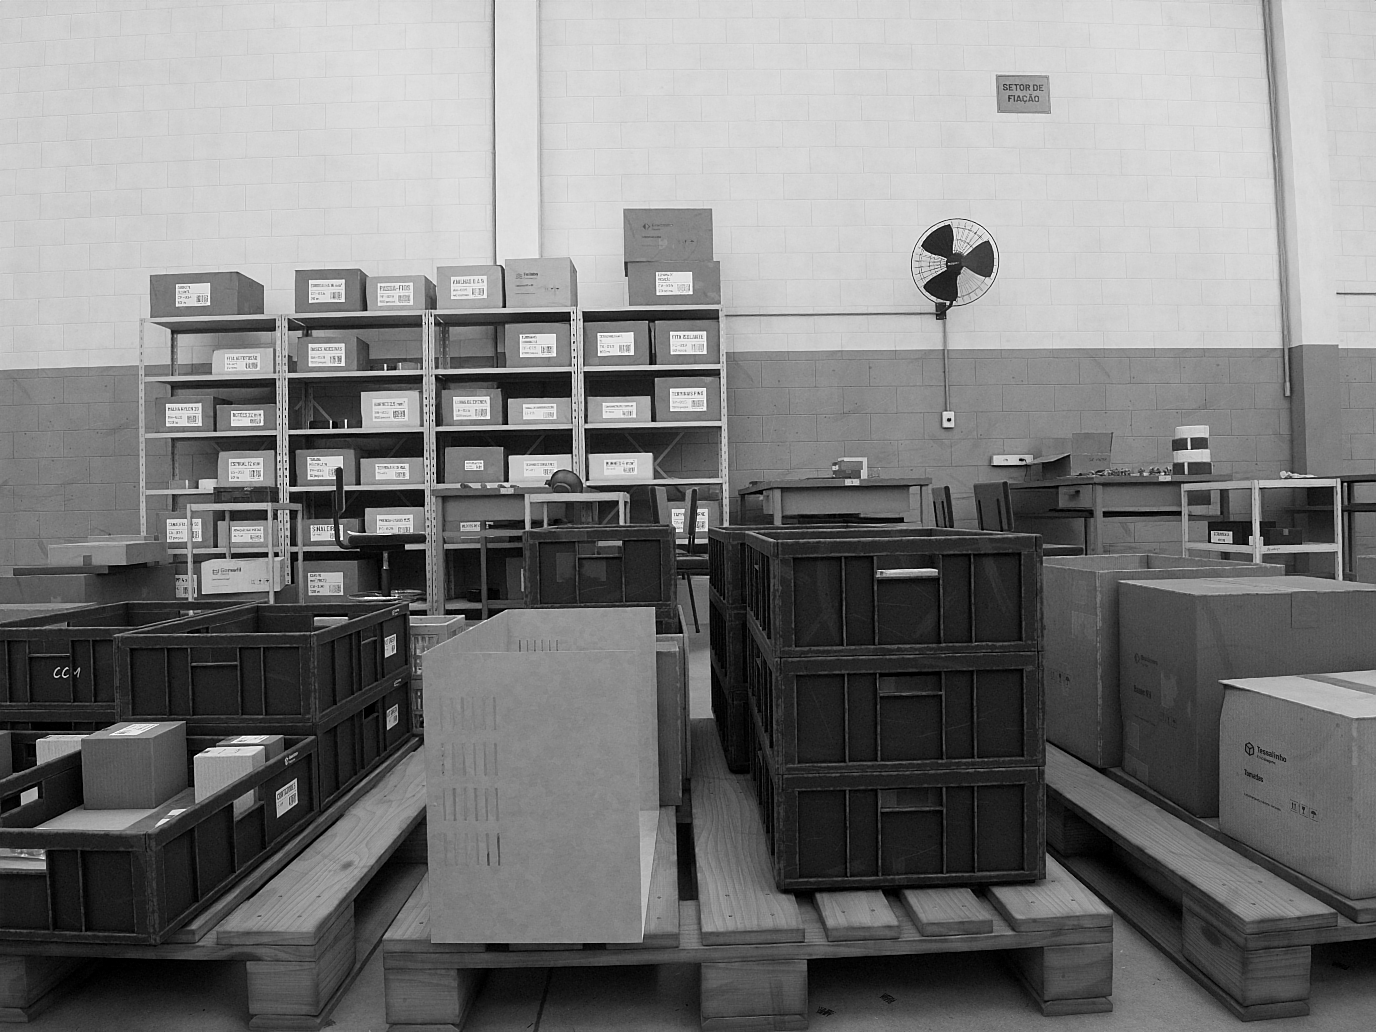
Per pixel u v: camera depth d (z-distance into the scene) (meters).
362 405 5.721
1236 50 6.419
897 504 4.269
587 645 1.612
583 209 6.288
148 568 5.267
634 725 1.113
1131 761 1.729
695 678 3.629
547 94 6.287
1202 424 6.390
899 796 1.275
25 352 6.180
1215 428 6.393
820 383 6.322
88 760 1.433
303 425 6.053
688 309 5.842
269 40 6.240
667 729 1.640
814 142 6.333
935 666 1.242
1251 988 1.106
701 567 4.290
